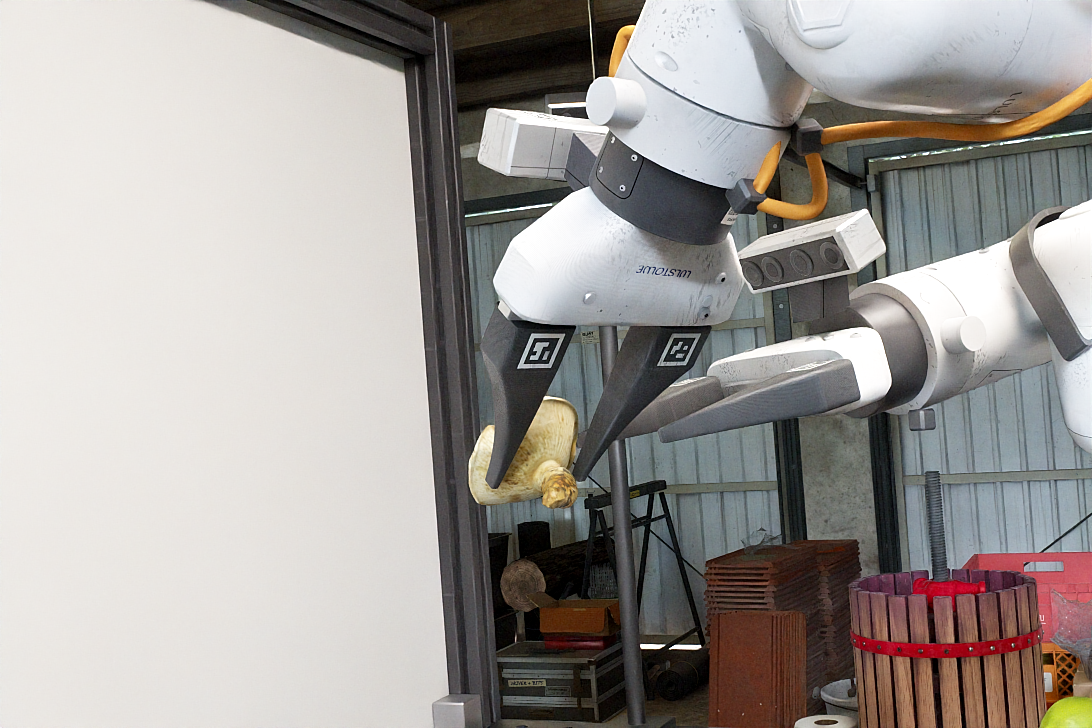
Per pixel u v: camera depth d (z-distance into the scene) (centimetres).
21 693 91.9
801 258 72.5
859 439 589.0
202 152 113.8
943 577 237.4
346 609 128.2
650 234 56.7
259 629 115.9
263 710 115.6
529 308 56.2
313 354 126.4
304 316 125.5
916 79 44.4
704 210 55.4
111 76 104.4
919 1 42.5
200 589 109.4
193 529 109.1
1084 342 71.4
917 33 42.9
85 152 101.3
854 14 43.5
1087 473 552.2
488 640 145.3
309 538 123.6
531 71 622.7
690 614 629.3
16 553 92.4
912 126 52.3
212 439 112.2
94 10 103.3
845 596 519.5
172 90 110.9
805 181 597.6
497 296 668.8
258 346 118.8
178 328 109.3
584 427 648.1
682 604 628.5
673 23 52.2
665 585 634.2
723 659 461.2
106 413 101.2
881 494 580.5
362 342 134.2
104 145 103.2
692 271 59.4
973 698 222.7
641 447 638.4
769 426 612.6
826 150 593.5
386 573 135.1
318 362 127.0
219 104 116.3
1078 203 557.2
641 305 59.0
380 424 136.1
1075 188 557.7
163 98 109.8
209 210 114.0
